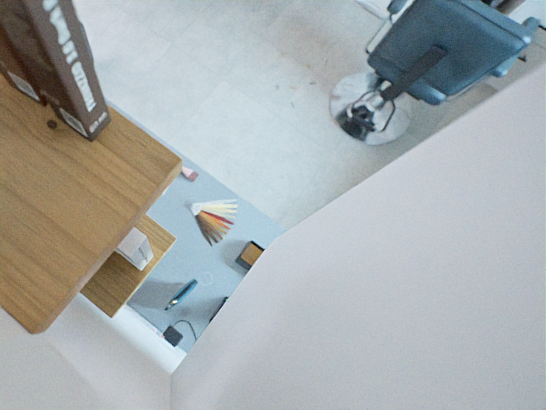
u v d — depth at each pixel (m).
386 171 0.234
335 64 2.167
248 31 2.211
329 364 0.122
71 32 0.173
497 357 0.068
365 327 0.118
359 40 2.205
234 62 2.162
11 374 0.167
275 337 0.194
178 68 2.149
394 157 2.039
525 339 0.066
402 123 2.065
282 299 0.236
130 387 0.288
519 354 0.065
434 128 2.081
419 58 1.443
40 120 0.266
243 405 0.166
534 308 0.068
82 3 2.242
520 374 0.062
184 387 0.324
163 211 1.017
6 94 0.271
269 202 1.972
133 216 0.252
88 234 0.248
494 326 0.074
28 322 0.235
